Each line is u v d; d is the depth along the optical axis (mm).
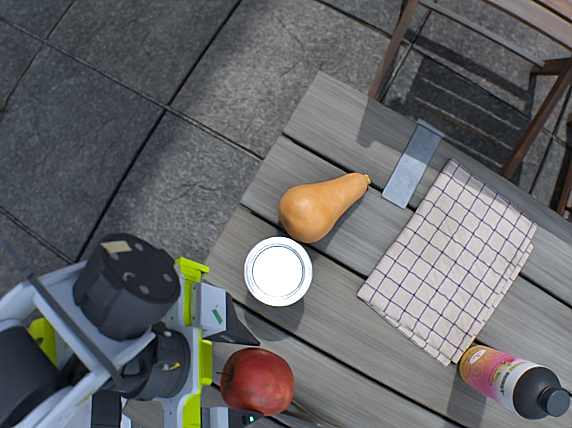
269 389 409
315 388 556
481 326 560
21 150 1156
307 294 571
